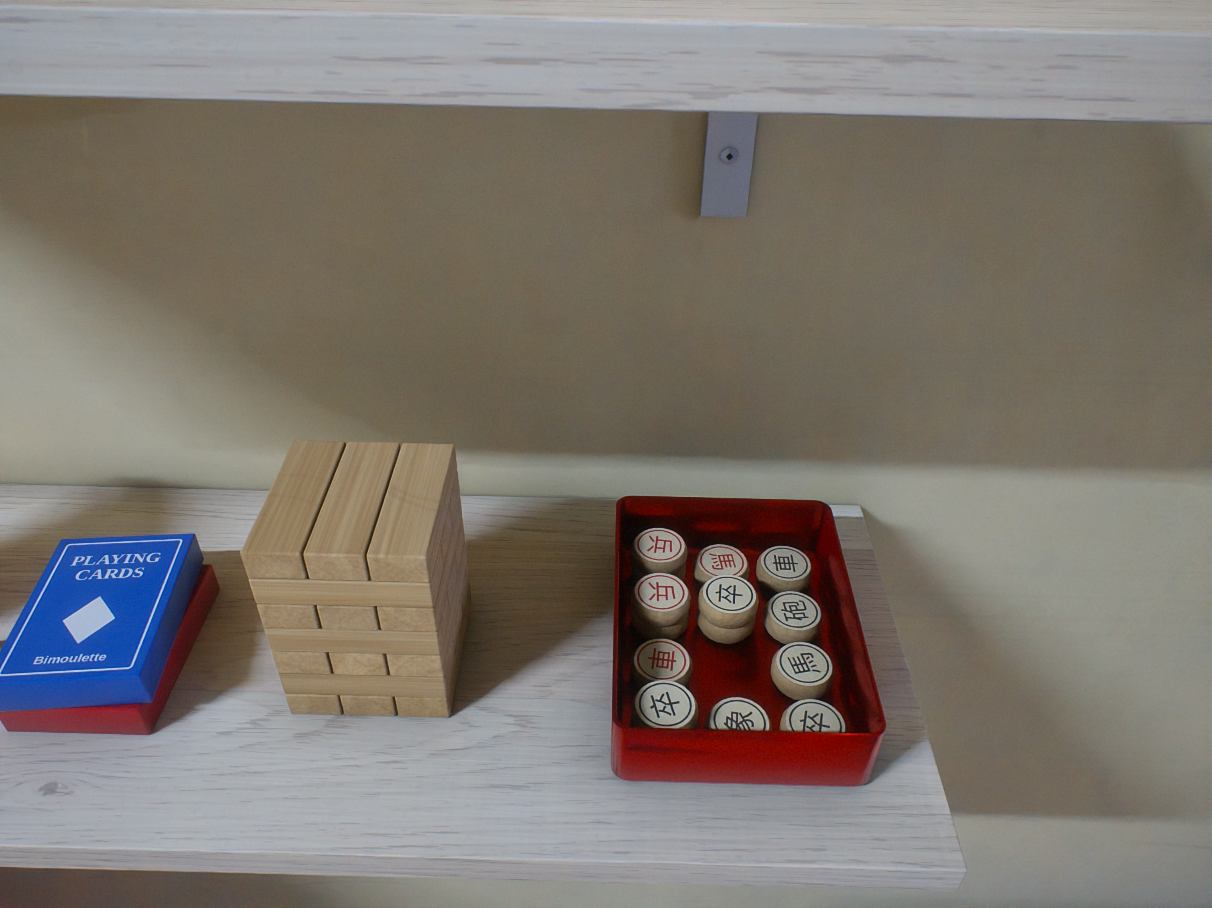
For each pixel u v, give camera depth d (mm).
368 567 378
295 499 396
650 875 388
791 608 472
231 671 454
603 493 561
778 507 503
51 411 530
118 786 404
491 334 494
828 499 560
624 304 481
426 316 487
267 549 371
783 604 474
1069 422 522
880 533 577
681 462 545
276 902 882
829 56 187
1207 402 512
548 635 475
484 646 469
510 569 512
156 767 412
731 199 439
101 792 402
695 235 457
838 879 387
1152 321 482
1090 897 850
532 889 858
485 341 496
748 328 489
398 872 390
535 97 193
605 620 484
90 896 881
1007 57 186
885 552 587
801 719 419
